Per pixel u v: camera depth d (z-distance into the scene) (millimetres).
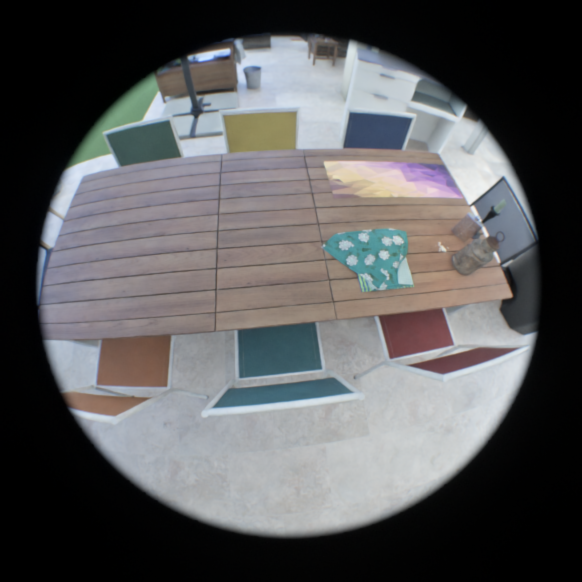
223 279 886
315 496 1167
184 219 996
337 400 629
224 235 968
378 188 1113
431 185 1147
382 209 1059
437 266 945
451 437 1299
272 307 853
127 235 955
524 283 1365
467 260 869
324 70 3259
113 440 1220
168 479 1161
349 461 1252
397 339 1121
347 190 1097
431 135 2404
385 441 1299
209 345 1503
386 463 1246
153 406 1331
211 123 2412
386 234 994
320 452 1271
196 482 1170
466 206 1104
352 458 1259
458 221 1057
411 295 886
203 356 1473
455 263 934
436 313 1180
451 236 1015
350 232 993
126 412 637
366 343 1545
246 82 2815
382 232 1000
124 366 1017
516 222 1054
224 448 1261
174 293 864
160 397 854
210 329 806
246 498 1150
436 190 1133
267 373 1040
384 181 1137
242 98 2760
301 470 1227
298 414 1356
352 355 1510
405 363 1496
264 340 1097
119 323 799
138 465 1175
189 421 1311
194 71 2418
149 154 1331
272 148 1415
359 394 636
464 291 902
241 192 1070
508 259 1114
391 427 1333
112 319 803
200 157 1168
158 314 820
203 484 1168
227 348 1500
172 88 2568
